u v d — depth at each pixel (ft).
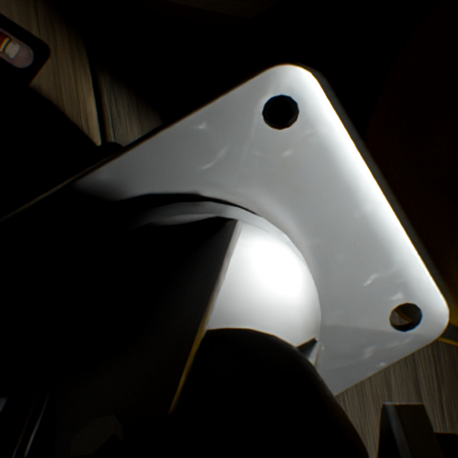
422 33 1.050
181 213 0.807
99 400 0.712
